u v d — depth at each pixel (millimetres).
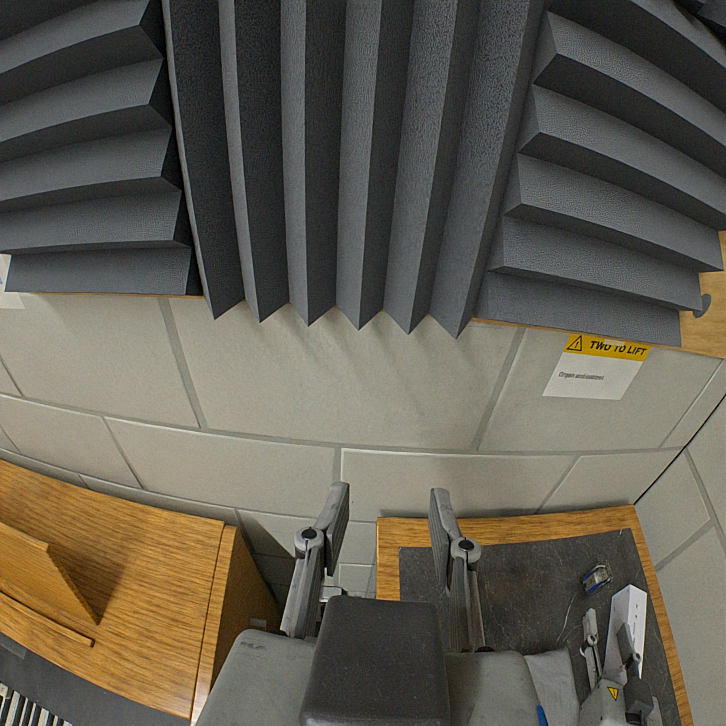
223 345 413
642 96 190
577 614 508
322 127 237
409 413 483
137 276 305
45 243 263
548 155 248
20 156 230
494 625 503
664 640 456
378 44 191
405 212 282
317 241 289
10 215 264
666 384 448
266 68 214
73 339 406
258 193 261
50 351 420
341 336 404
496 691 76
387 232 301
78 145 237
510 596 534
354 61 214
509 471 576
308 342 409
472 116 237
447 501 214
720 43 162
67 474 667
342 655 68
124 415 506
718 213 234
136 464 597
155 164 238
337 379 445
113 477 642
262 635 94
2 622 394
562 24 188
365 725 53
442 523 190
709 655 399
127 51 191
